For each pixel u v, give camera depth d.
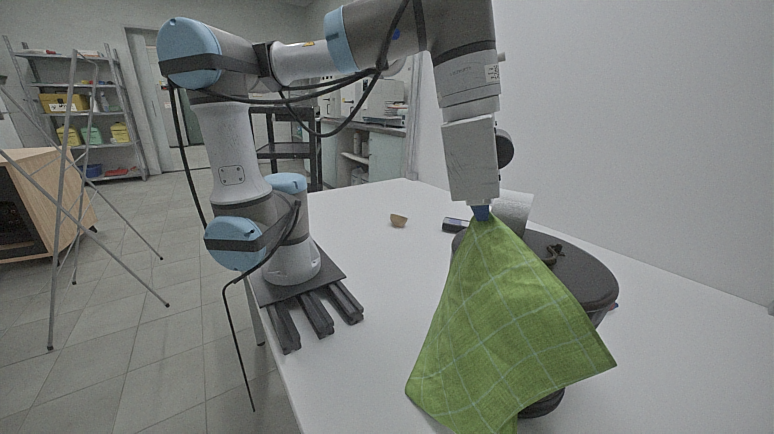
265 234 0.366
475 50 0.228
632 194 0.665
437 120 1.188
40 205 1.623
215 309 1.425
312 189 2.369
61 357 1.111
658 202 0.625
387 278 0.599
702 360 0.398
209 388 1.019
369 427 0.315
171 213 2.638
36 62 3.018
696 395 0.347
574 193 0.780
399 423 0.320
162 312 1.387
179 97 6.479
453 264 0.343
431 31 0.236
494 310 0.273
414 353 0.416
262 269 0.527
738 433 0.303
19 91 3.017
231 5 3.847
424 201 1.077
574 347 0.253
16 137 2.707
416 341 0.438
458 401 0.283
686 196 0.583
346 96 2.620
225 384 1.037
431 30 0.236
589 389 0.358
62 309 1.375
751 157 0.497
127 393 0.984
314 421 0.320
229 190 0.345
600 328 0.462
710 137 0.537
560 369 0.260
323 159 3.292
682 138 0.572
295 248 0.508
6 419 0.877
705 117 0.538
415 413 0.331
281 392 1.017
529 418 0.324
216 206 0.349
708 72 0.523
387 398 0.349
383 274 0.613
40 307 1.382
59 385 0.998
